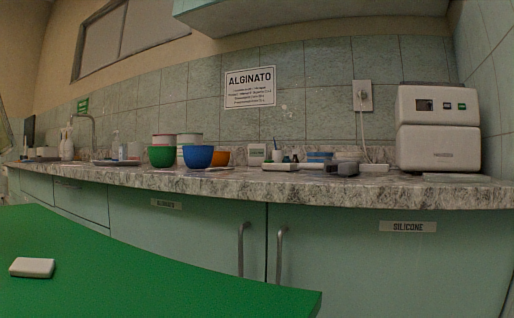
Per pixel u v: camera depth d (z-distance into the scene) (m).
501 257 0.315
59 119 2.110
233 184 0.521
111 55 1.818
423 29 0.843
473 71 0.604
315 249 0.493
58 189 0.986
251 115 1.187
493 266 0.323
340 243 0.472
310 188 0.454
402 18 0.881
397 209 0.425
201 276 0.429
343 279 0.468
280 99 1.126
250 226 0.554
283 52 1.114
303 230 0.504
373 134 0.960
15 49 2.228
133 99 1.546
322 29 1.040
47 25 2.595
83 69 2.040
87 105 1.822
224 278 0.425
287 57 1.106
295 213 0.511
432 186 0.368
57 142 2.129
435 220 0.391
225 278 0.426
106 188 0.783
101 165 1.042
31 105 2.616
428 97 0.565
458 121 0.529
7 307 0.199
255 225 0.548
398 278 0.419
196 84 1.321
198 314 0.309
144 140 1.497
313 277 0.494
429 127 0.569
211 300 0.349
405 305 0.409
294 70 1.095
